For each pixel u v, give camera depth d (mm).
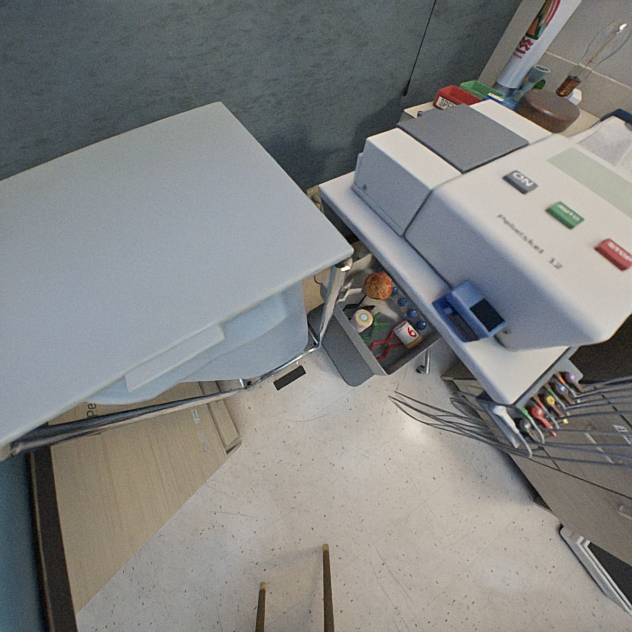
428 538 686
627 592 547
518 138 197
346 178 274
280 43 320
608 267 131
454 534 688
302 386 899
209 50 286
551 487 583
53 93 240
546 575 631
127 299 167
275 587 640
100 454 302
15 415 132
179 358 150
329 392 888
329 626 459
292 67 358
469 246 163
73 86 245
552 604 600
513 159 178
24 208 216
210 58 294
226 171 229
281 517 719
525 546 666
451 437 812
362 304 554
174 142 257
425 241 203
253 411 861
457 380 773
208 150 247
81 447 283
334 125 506
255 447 809
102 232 197
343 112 487
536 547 663
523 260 135
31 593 143
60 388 139
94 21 213
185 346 153
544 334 143
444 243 184
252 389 841
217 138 257
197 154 244
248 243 187
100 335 155
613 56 383
